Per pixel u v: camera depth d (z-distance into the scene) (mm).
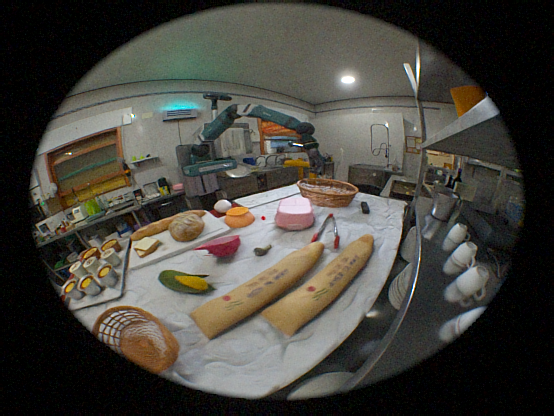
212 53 720
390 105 2016
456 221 245
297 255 306
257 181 2182
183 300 196
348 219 531
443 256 153
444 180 1602
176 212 2075
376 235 400
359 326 235
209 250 310
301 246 398
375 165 2841
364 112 2636
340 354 138
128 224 1299
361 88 1874
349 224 495
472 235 152
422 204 426
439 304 64
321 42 589
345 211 595
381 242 358
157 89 1030
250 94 2170
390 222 459
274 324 155
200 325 126
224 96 690
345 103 2834
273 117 473
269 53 915
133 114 1011
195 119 1765
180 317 146
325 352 82
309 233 466
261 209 701
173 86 1175
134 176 1422
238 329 142
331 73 1455
